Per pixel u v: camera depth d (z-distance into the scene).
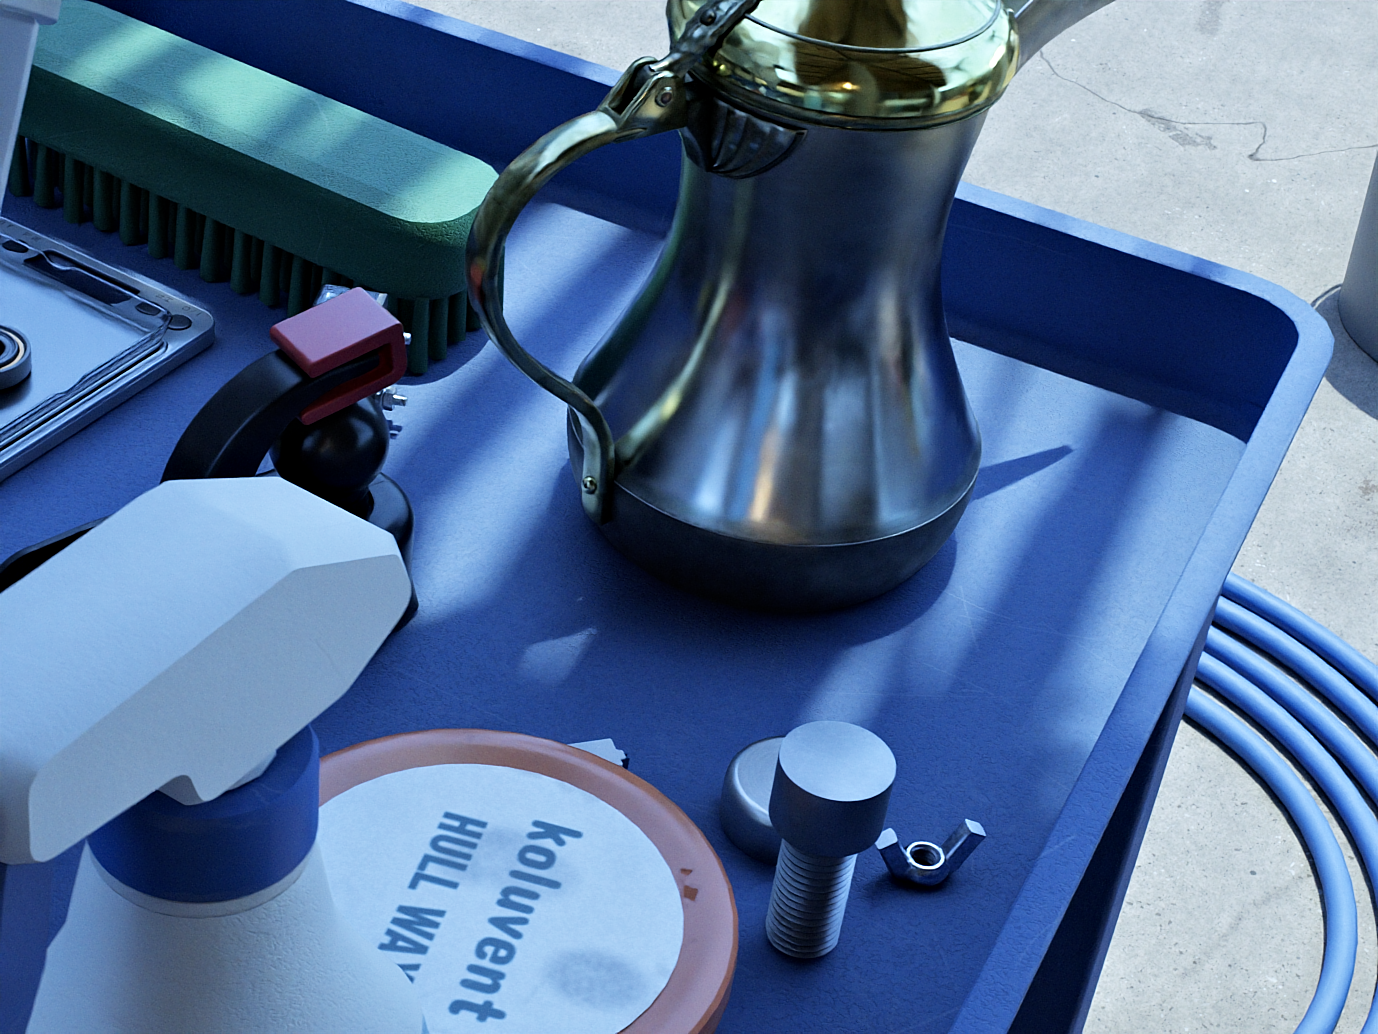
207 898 0.383
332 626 0.378
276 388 0.717
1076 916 1.017
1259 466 0.809
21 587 0.348
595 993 0.604
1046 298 0.930
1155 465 0.894
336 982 0.413
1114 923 1.052
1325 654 2.077
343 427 0.733
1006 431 0.900
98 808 0.343
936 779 0.753
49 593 0.348
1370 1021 1.750
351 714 0.746
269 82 0.913
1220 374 0.917
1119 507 0.872
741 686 0.776
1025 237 0.920
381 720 0.745
